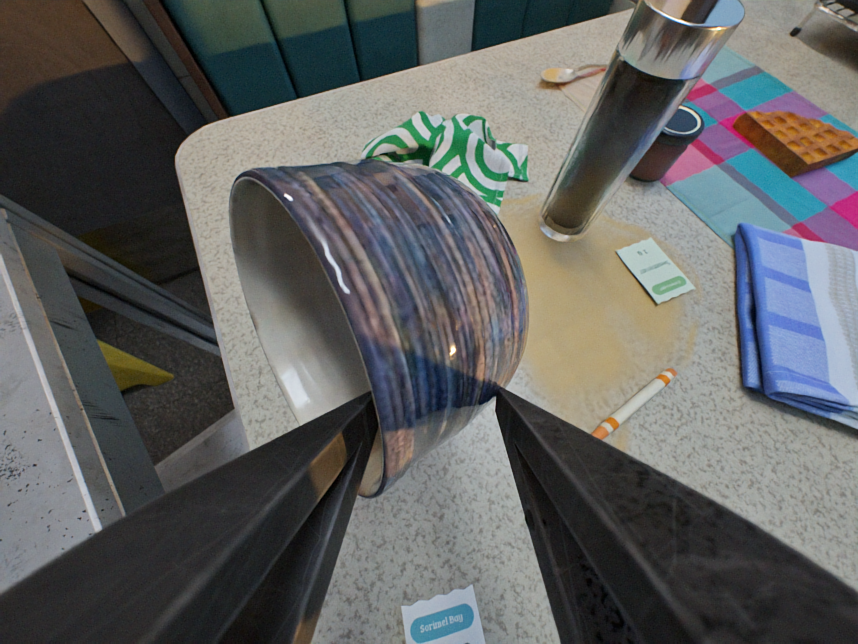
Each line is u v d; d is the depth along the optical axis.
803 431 0.213
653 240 0.277
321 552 0.061
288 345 0.132
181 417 0.908
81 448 0.176
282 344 0.131
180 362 0.974
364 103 0.347
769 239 0.261
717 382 0.226
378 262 0.059
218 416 0.911
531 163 0.314
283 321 0.131
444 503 0.190
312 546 0.062
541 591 0.174
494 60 0.388
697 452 0.206
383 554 0.179
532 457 0.066
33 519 0.156
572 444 0.059
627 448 0.206
